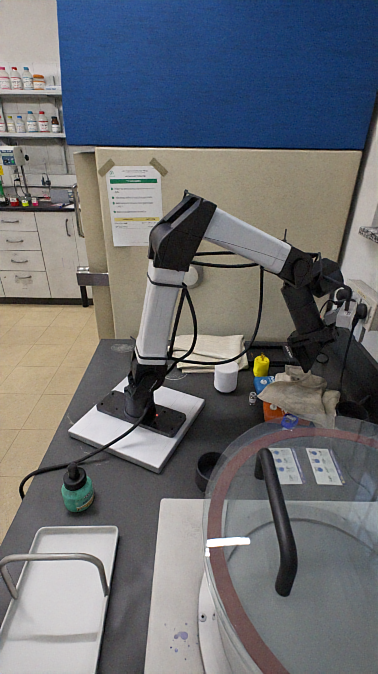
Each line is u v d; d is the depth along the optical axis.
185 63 0.787
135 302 1.085
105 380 0.890
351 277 0.967
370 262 0.865
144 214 0.951
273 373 0.929
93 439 0.686
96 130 0.854
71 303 3.256
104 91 0.815
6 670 0.393
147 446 0.672
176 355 0.966
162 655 0.364
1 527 1.354
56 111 2.974
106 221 0.963
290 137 0.858
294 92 0.812
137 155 0.881
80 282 1.076
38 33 2.745
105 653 0.410
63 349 2.548
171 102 0.824
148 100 0.823
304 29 0.756
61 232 2.860
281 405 0.774
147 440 0.686
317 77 0.798
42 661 0.400
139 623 0.436
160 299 0.609
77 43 0.771
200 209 0.532
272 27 0.755
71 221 2.815
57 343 2.624
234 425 0.752
